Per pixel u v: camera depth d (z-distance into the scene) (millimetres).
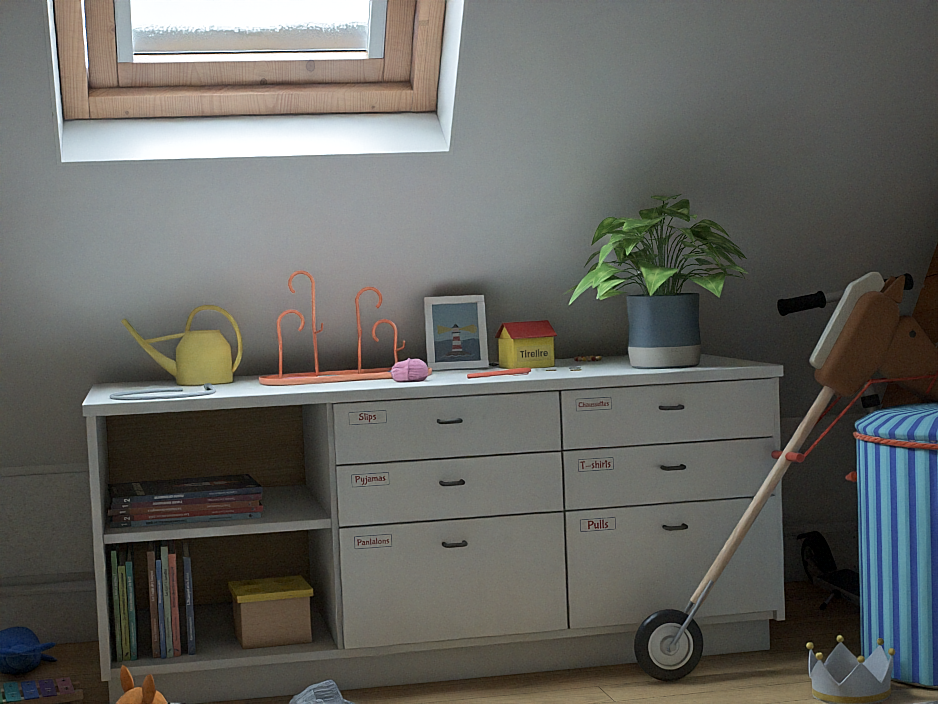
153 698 2382
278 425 3443
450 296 3359
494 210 3299
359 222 3255
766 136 3303
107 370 3390
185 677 2959
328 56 3201
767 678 2980
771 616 3151
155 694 2411
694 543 3088
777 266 3553
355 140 3175
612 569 3056
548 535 3027
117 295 3262
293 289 3176
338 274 3335
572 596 3042
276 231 3230
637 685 2972
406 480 2965
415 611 2981
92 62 3096
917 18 3174
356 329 3445
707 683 2964
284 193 3172
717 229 3108
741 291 3583
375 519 2957
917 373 3050
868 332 3030
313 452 3245
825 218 3484
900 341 3045
